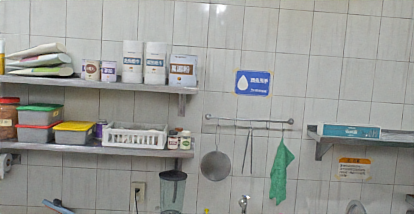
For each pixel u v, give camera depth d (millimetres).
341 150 2212
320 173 2222
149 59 1917
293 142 2194
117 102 2123
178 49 2105
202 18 2091
